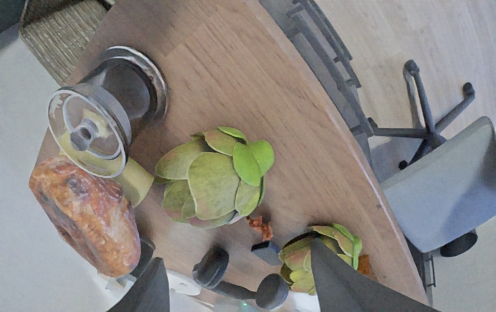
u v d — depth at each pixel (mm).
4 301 345
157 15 214
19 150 521
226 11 201
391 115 998
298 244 321
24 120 552
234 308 622
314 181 305
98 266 347
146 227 485
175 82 259
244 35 213
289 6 458
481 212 610
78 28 705
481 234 1074
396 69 867
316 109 244
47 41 605
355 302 56
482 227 1094
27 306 392
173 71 251
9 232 433
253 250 417
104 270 336
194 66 243
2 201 443
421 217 700
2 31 494
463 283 986
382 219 322
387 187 670
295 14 268
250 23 205
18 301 378
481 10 564
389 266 399
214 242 454
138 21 220
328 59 293
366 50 858
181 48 233
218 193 219
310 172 297
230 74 241
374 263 399
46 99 626
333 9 794
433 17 680
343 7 778
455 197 613
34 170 282
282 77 232
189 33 221
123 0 207
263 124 270
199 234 448
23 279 417
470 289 923
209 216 218
